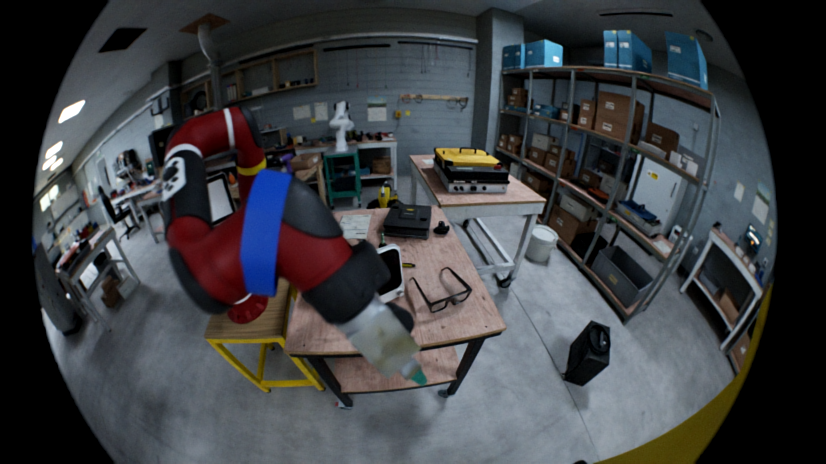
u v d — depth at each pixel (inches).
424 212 39.93
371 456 28.63
